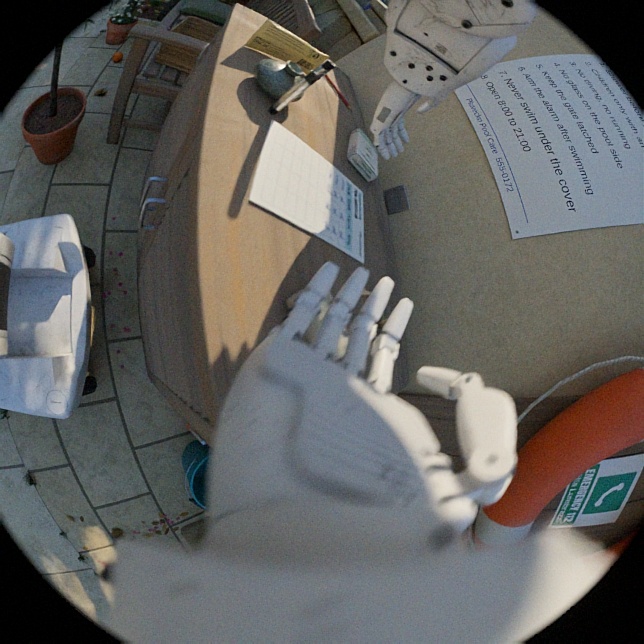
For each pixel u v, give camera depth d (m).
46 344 0.349
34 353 0.315
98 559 0.351
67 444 0.477
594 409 0.170
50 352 0.357
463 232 0.383
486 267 0.363
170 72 0.463
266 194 0.232
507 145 0.282
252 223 0.221
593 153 0.162
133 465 0.671
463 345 0.407
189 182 0.231
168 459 0.796
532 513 0.202
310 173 0.290
